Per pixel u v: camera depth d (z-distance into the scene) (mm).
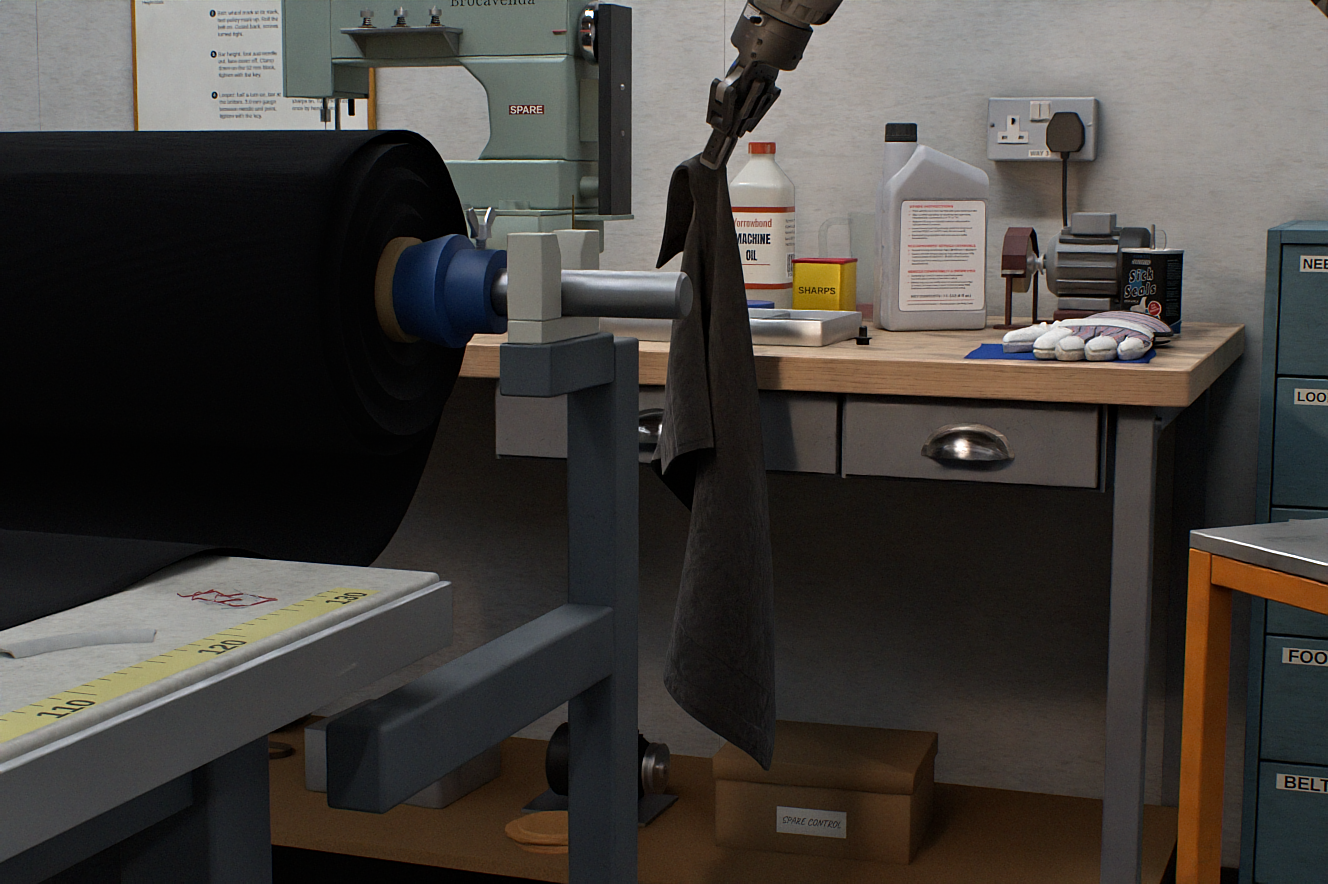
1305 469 2368
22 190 1135
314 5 2787
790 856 2628
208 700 770
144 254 1097
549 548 3208
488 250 1117
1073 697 2950
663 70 3047
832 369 2289
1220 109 2779
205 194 1094
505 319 1129
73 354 1125
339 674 864
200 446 1243
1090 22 2825
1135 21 2804
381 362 1123
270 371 1086
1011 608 2965
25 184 1137
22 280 1124
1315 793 2410
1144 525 2231
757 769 2632
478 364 2439
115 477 1245
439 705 969
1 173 1148
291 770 2994
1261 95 2759
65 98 3414
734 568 2169
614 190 2702
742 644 2176
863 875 2558
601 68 2675
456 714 987
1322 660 2388
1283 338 2359
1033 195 2881
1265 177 2770
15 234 1127
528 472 3204
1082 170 2853
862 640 3050
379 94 3213
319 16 2787
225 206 1086
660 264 2215
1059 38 2842
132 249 1100
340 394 1095
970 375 2236
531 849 2641
